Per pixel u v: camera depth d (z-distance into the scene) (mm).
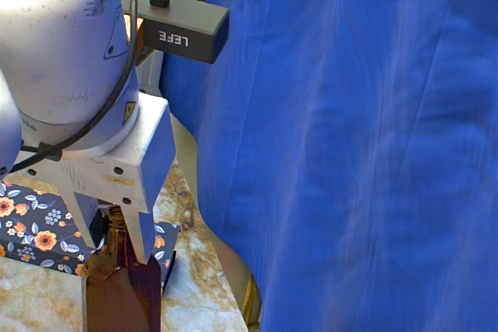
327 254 1075
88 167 672
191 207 1405
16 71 572
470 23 800
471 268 787
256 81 1246
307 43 1143
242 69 1264
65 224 1242
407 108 881
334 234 1061
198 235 1353
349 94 1013
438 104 840
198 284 1267
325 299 1080
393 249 908
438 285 862
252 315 1443
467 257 800
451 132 833
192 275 1280
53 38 541
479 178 801
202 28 681
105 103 603
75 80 576
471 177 816
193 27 681
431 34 844
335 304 1031
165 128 680
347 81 1012
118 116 627
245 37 1252
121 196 691
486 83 794
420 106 861
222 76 1330
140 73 1586
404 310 908
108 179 676
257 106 1252
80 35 549
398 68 912
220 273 1294
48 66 561
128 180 667
